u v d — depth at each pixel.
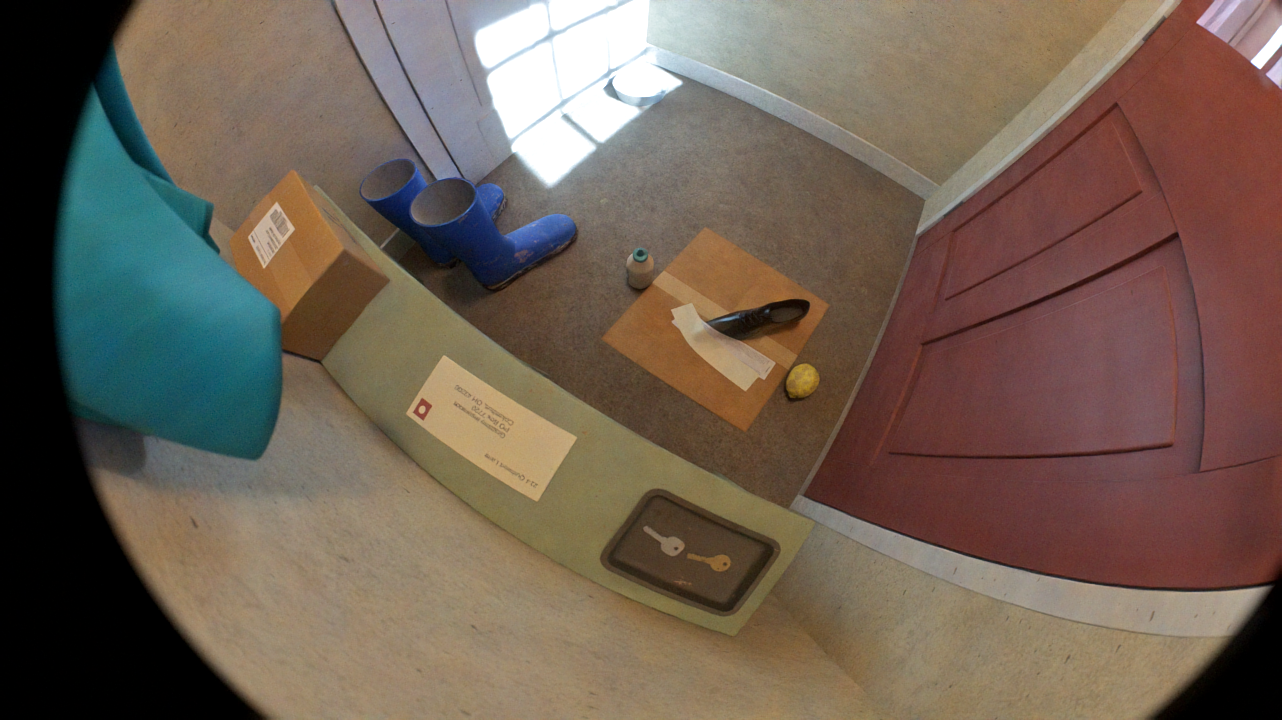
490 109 0.852
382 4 0.381
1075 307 0.385
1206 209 0.185
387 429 0.345
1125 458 0.202
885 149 1.185
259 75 0.259
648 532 0.354
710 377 0.878
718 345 0.907
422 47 0.534
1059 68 0.606
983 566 0.261
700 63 1.239
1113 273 0.339
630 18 1.048
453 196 0.640
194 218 0.098
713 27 1.081
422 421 0.358
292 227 0.311
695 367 0.883
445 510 0.291
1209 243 0.177
